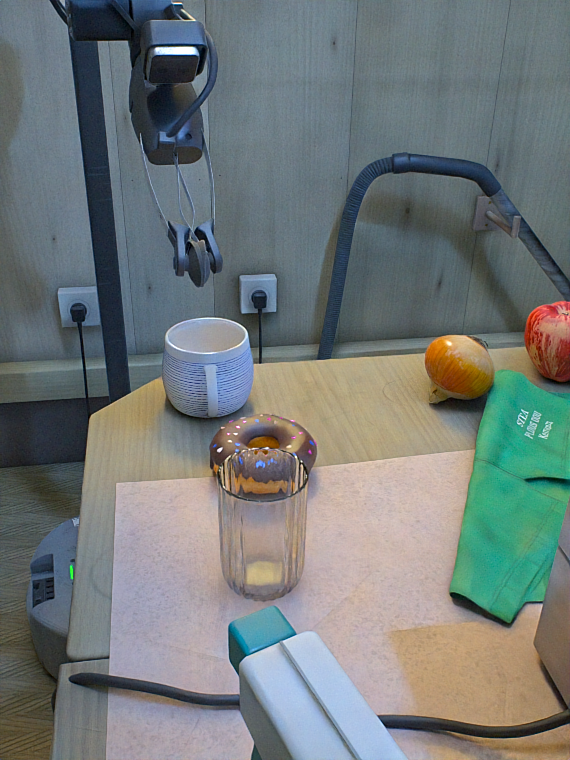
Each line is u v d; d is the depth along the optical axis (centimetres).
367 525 65.9
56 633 128.0
